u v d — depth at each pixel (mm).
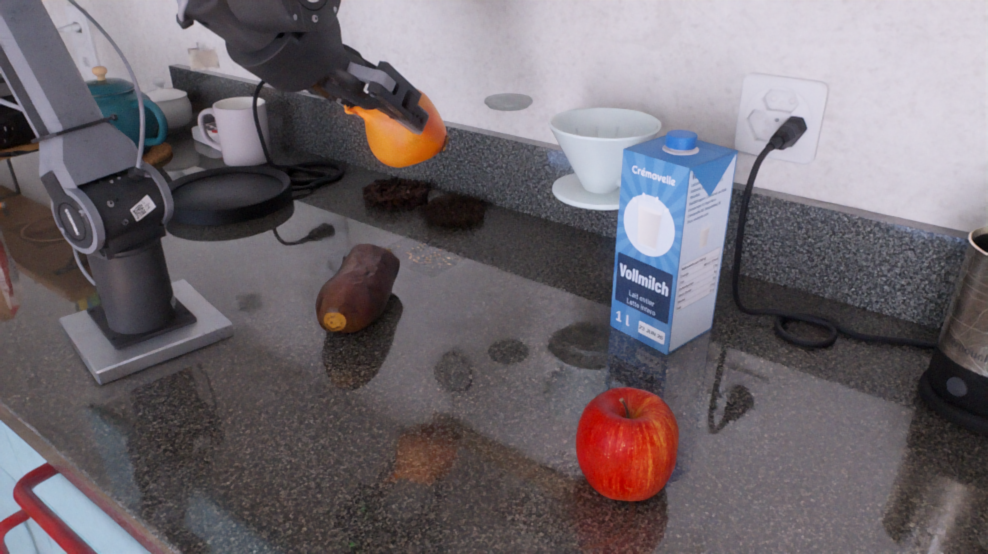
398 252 911
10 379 680
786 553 494
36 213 1034
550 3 893
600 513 528
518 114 985
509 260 889
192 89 1409
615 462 510
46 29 647
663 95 848
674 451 523
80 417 630
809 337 731
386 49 1087
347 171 1176
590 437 521
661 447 511
